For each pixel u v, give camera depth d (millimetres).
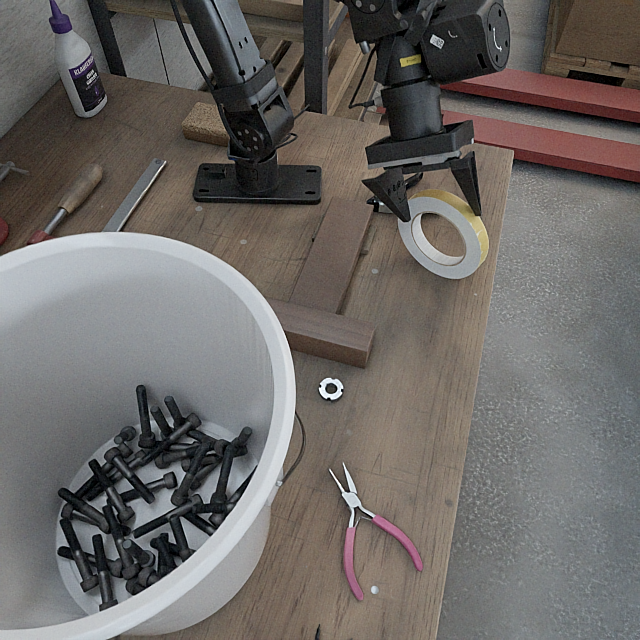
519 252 1924
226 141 868
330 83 1471
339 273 694
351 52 1556
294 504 562
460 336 678
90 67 878
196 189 809
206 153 871
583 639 1262
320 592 516
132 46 1170
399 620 503
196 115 879
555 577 1335
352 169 850
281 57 1615
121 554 509
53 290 433
